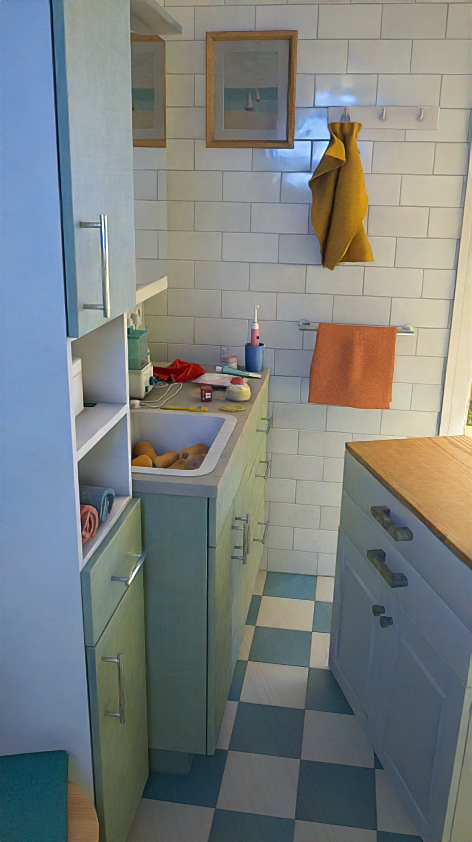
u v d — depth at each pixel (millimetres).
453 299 2480
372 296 2524
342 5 2257
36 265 1110
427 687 1651
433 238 2433
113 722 1467
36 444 1206
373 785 1873
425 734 1671
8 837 1164
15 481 1235
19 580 1297
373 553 1851
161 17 1792
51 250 1099
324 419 2688
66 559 1268
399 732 1815
